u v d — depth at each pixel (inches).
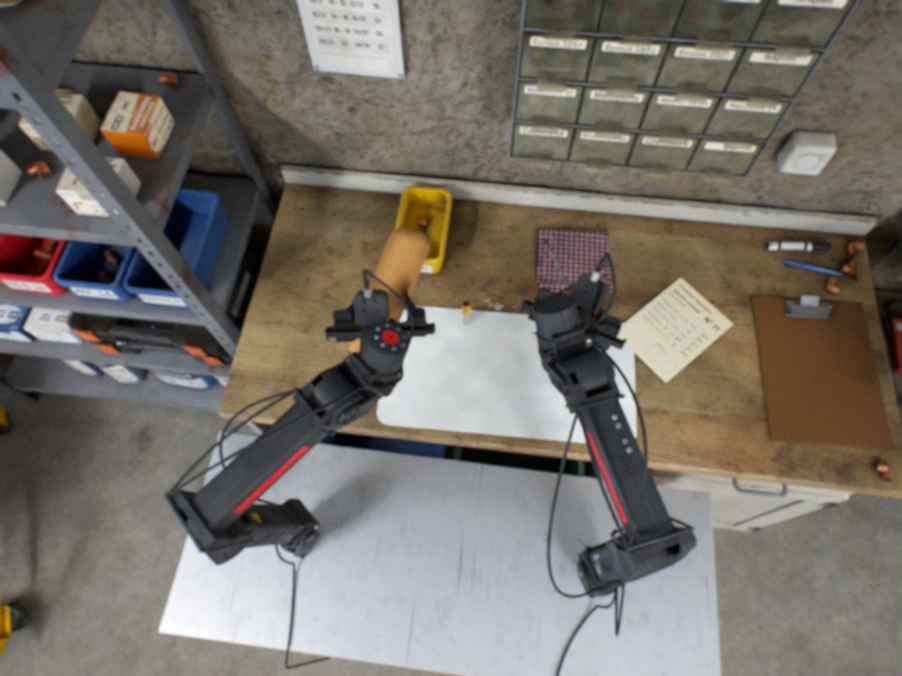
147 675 71.22
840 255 55.29
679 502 48.91
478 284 54.37
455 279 54.61
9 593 75.09
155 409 84.78
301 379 50.70
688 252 55.58
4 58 28.87
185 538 77.54
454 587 46.40
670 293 53.70
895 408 49.22
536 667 44.12
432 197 56.86
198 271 52.66
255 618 45.64
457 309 53.20
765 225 56.44
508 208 57.82
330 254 55.83
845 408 49.11
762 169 51.20
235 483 32.02
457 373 50.67
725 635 72.40
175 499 31.95
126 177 42.31
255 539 37.45
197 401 79.41
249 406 34.71
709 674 43.87
